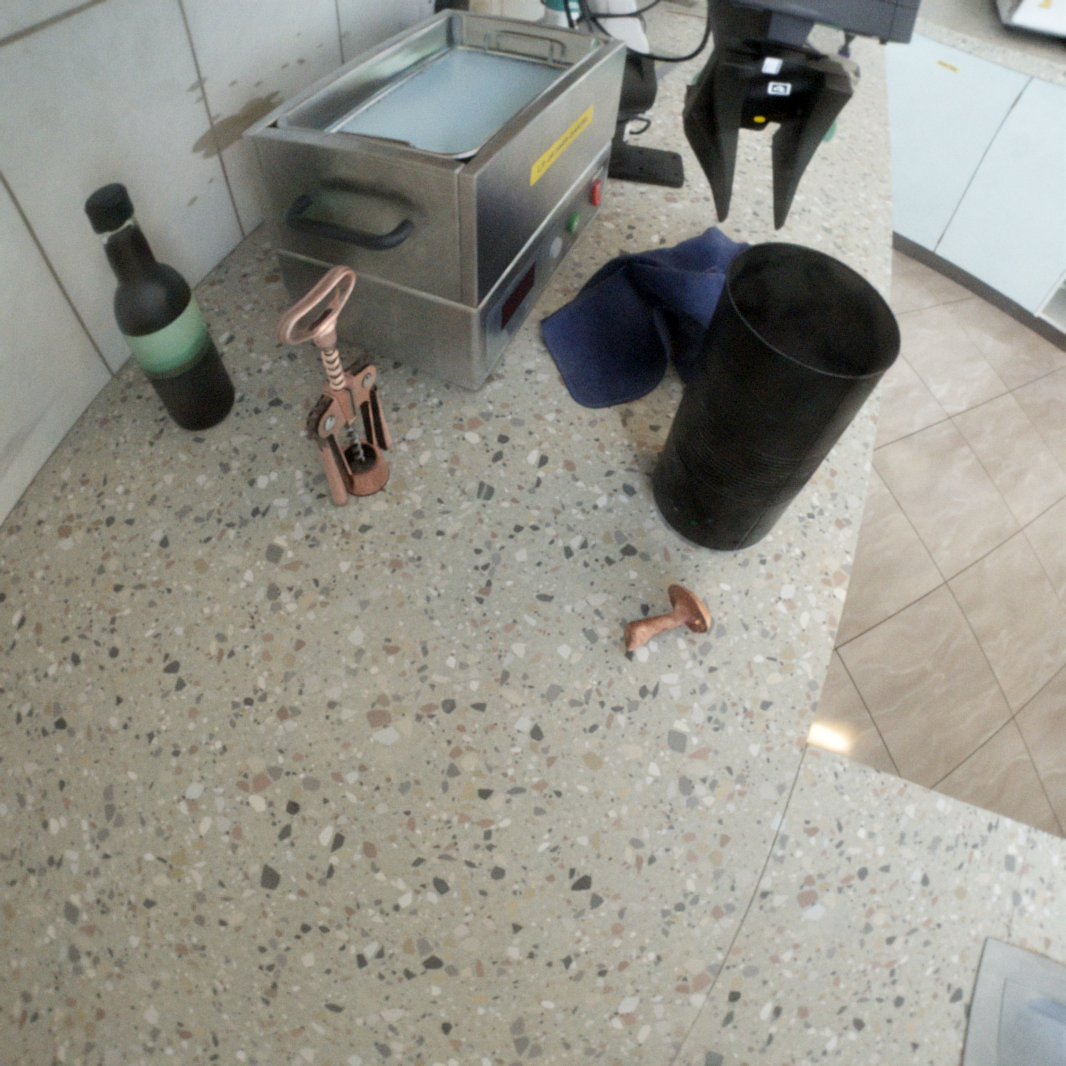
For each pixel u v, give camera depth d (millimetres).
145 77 383
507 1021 322
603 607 446
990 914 341
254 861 360
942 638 1393
